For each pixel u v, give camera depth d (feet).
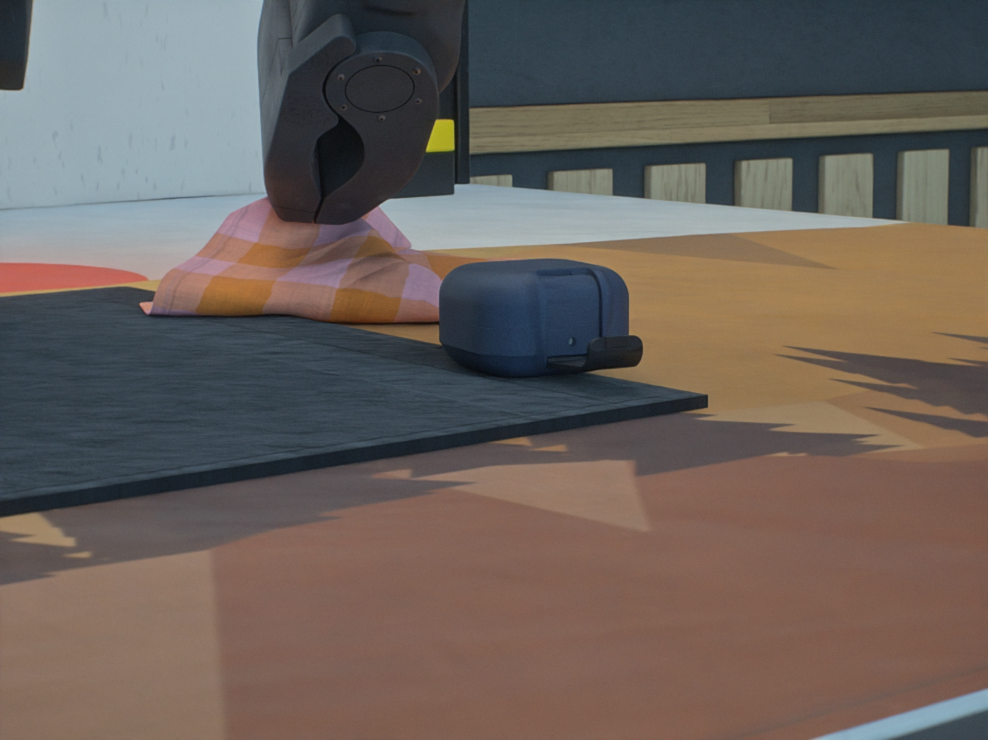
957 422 2.121
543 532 1.672
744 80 6.863
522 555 1.599
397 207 4.776
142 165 5.064
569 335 2.304
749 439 2.043
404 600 1.475
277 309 2.820
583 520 1.712
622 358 2.229
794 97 6.966
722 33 6.781
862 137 7.268
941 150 7.465
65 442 1.983
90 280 3.413
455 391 2.246
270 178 2.885
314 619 1.429
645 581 1.521
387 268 2.856
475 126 6.178
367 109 2.778
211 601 1.476
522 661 1.330
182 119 5.114
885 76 7.265
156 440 1.989
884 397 2.269
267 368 2.411
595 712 1.229
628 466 1.922
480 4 6.187
